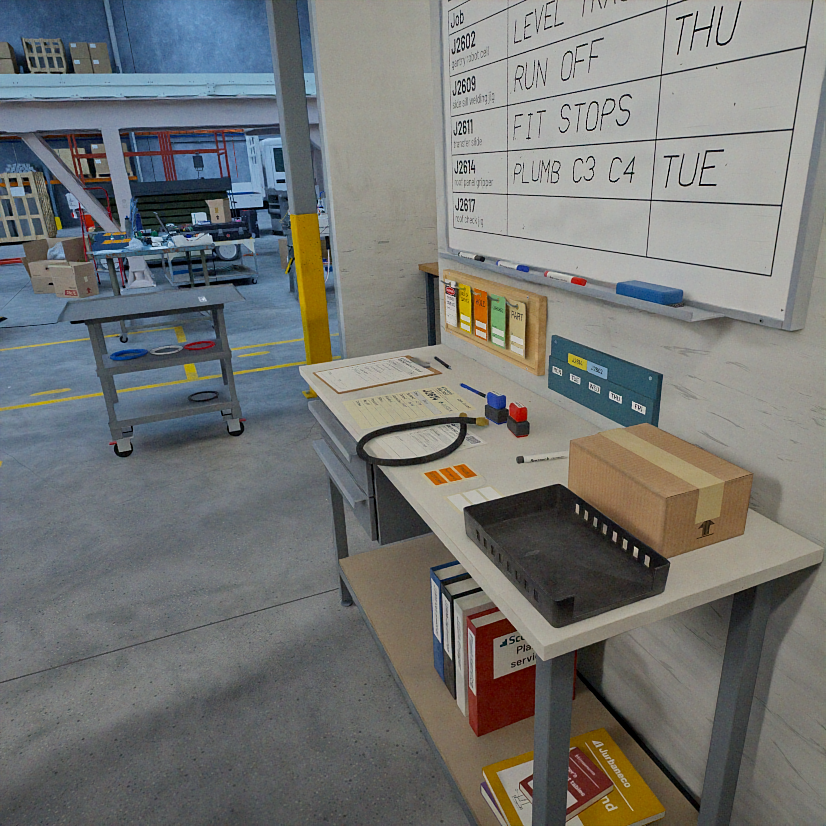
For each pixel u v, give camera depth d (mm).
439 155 1973
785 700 1111
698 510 963
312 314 4220
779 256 943
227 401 3763
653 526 967
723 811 1207
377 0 3444
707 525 984
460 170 1812
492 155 1638
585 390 1459
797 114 879
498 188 1640
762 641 1071
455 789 1421
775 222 939
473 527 1023
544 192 1458
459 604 1489
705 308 1080
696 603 905
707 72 1000
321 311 4237
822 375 939
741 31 934
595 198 1298
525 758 1393
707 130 1019
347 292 3900
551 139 1398
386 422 1549
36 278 9104
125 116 8624
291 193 3945
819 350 937
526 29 1410
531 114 1450
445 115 1836
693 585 913
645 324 1265
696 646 1296
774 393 1020
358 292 3926
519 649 1465
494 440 1420
